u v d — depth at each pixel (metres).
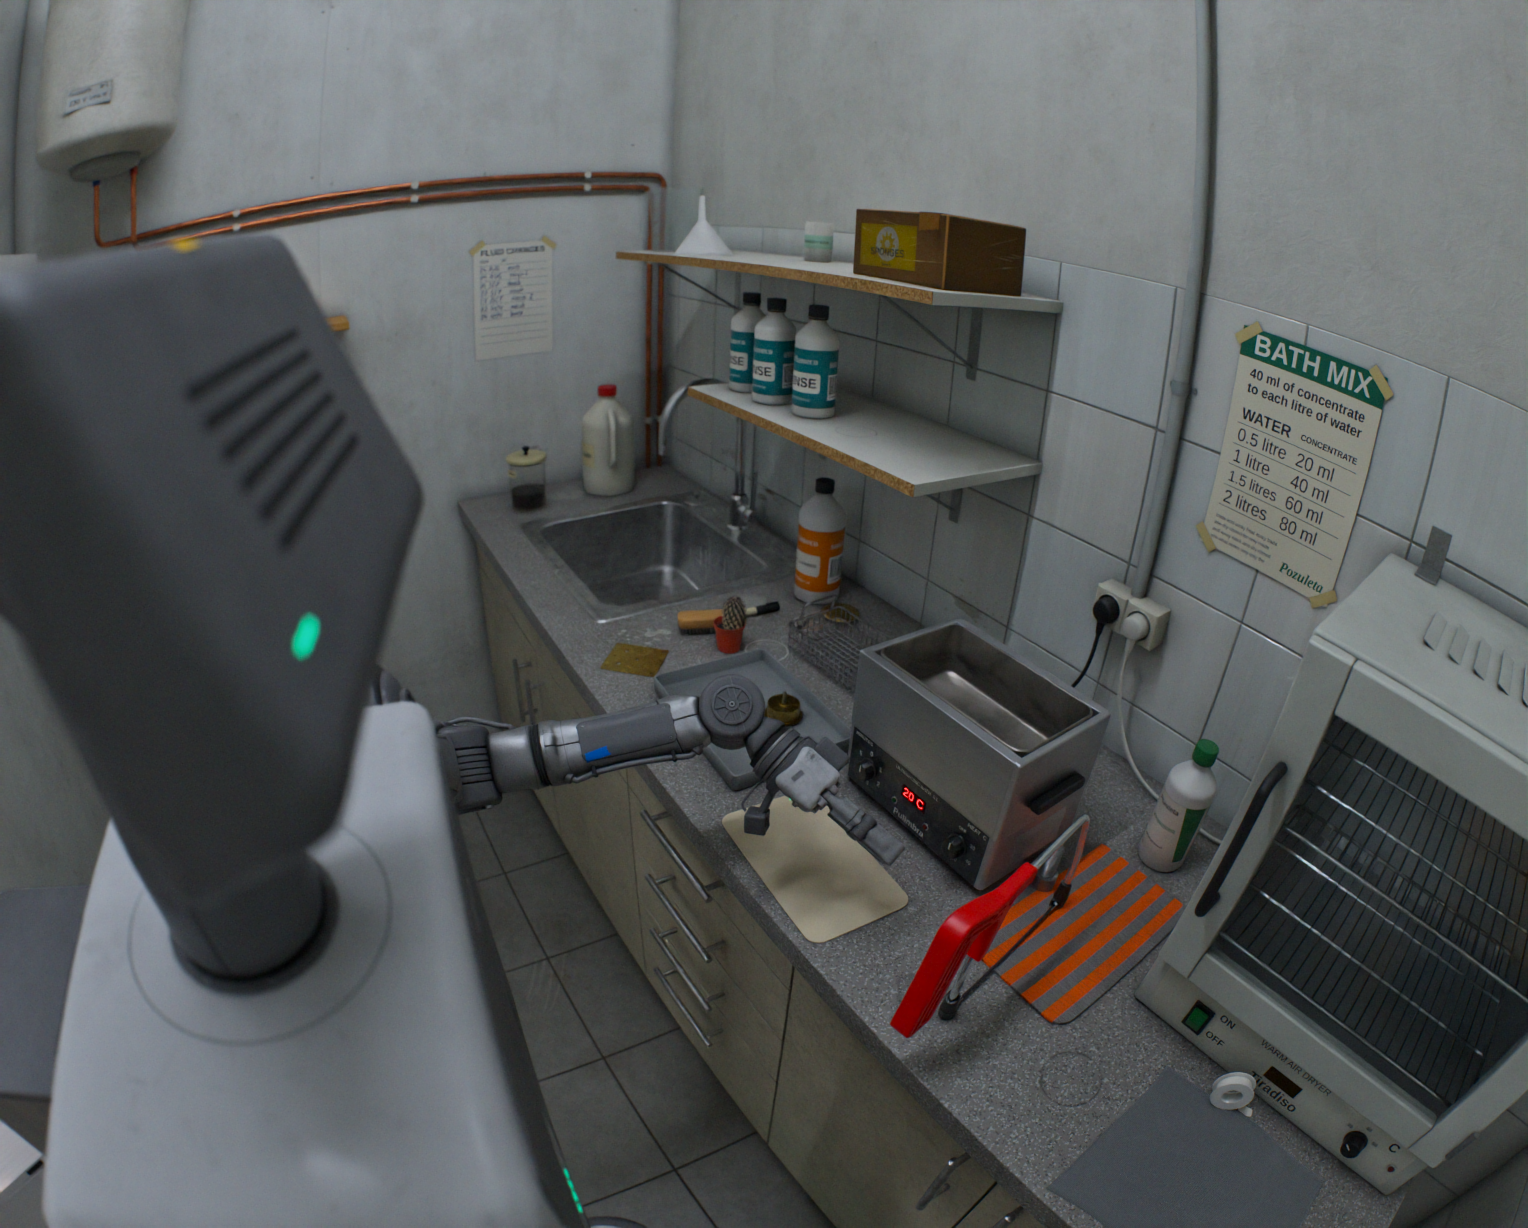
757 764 0.799
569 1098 1.382
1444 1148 0.317
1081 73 0.848
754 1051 1.105
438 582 2.012
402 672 2.050
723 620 1.354
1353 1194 0.394
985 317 1.151
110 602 0.090
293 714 0.122
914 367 1.318
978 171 1.073
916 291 0.901
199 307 0.138
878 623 1.452
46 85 0.709
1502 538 0.526
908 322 1.302
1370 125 0.528
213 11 1.025
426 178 1.548
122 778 0.101
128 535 0.093
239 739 0.109
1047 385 1.085
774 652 1.347
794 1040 0.959
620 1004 1.635
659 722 0.805
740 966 1.058
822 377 1.230
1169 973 0.652
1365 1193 0.389
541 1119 0.301
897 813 0.958
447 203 1.606
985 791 0.811
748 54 1.471
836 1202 0.987
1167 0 0.681
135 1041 0.166
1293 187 0.653
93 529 0.087
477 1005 0.228
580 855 1.776
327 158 1.387
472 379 1.842
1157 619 0.962
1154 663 1.018
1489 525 0.540
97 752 0.098
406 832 0.290
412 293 1.660
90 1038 0.158
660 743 0.800
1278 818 0.516
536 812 2.217
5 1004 0.175
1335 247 0.634
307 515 0.162
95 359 0.092
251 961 0.203
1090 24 0.798
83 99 0.758
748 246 1.657
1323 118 0.578
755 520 1.759
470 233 1.674
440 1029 0.209
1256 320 0.760
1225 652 0.908
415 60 1.383
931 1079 0.633
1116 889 0.847
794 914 0.833
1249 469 0.823
